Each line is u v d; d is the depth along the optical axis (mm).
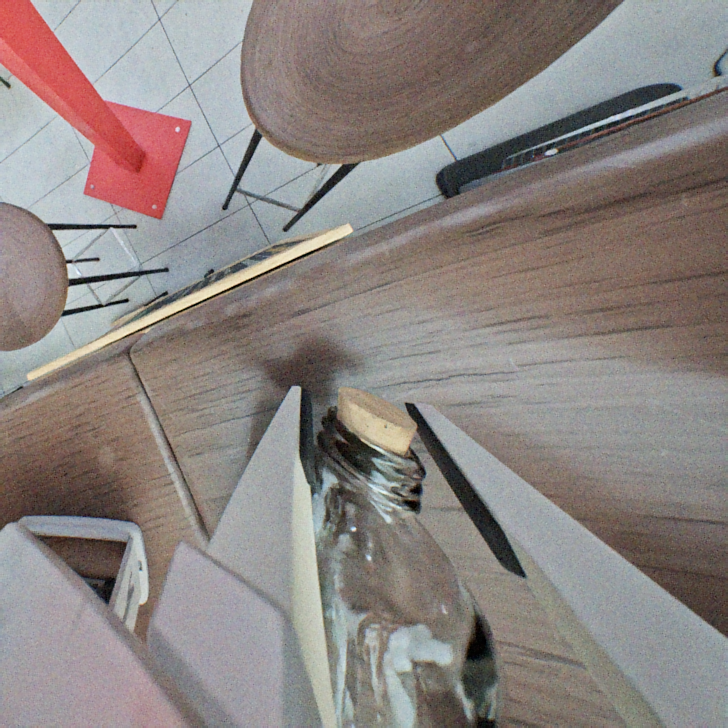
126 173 1144
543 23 280
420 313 84
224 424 105
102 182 1181
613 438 78
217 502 108
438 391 85
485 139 837
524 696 89
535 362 79
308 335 93
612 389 77
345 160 329
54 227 622
